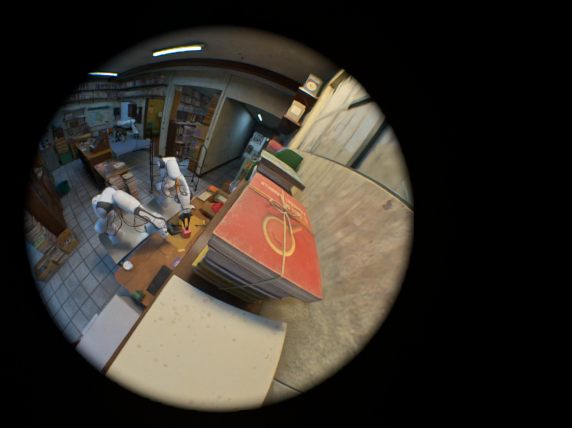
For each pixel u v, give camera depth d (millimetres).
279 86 1120
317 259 113
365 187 97
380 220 61
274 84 1131
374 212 74
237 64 840
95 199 469
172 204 1475
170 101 2166
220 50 581
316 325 79
